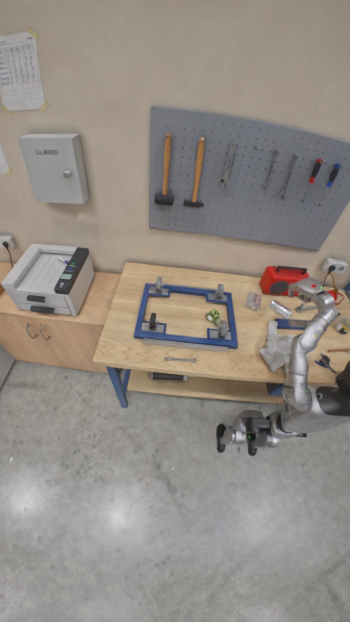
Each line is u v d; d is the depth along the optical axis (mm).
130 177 1035
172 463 1458
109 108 817
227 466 1466
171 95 774
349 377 598
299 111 766
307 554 1094
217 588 980
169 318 1154
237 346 1043
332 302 731
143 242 1318
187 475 1416
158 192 1066
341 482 1396
